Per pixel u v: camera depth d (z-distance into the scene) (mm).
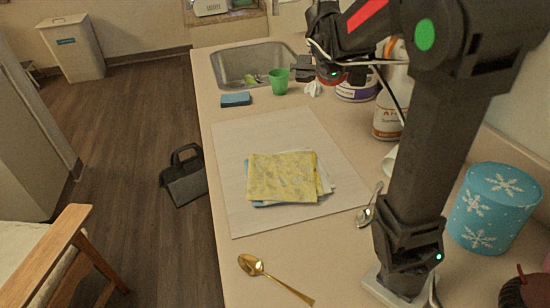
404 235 372
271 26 2219
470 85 245
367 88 879
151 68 3562
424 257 407
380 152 724
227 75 1390
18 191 1542
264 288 487
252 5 2421
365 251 524
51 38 3073
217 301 1366
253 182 634
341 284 482
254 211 608
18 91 1672
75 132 2583
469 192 469
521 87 538
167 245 1620
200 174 1834
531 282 397
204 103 979
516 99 552
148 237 1670
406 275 408
